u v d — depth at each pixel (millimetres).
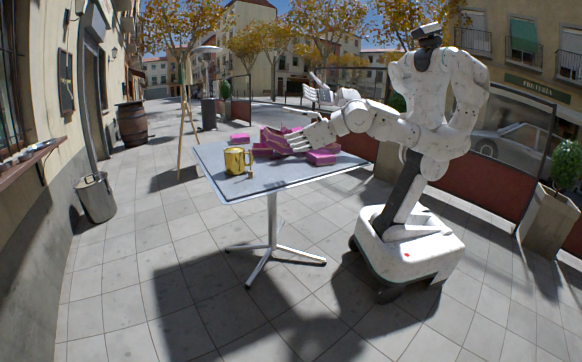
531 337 396
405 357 641
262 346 747
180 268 1129
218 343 732
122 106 3181
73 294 676
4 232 300
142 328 696
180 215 1653
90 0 1275
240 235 1487
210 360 643
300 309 951
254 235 1499
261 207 1859
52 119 974
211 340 740
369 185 2360
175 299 916
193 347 686
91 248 1083
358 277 1149
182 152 3283
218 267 1183
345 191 2204
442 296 932
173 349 647
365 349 721
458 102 527
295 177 750
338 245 1426
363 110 530
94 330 553
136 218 1532
